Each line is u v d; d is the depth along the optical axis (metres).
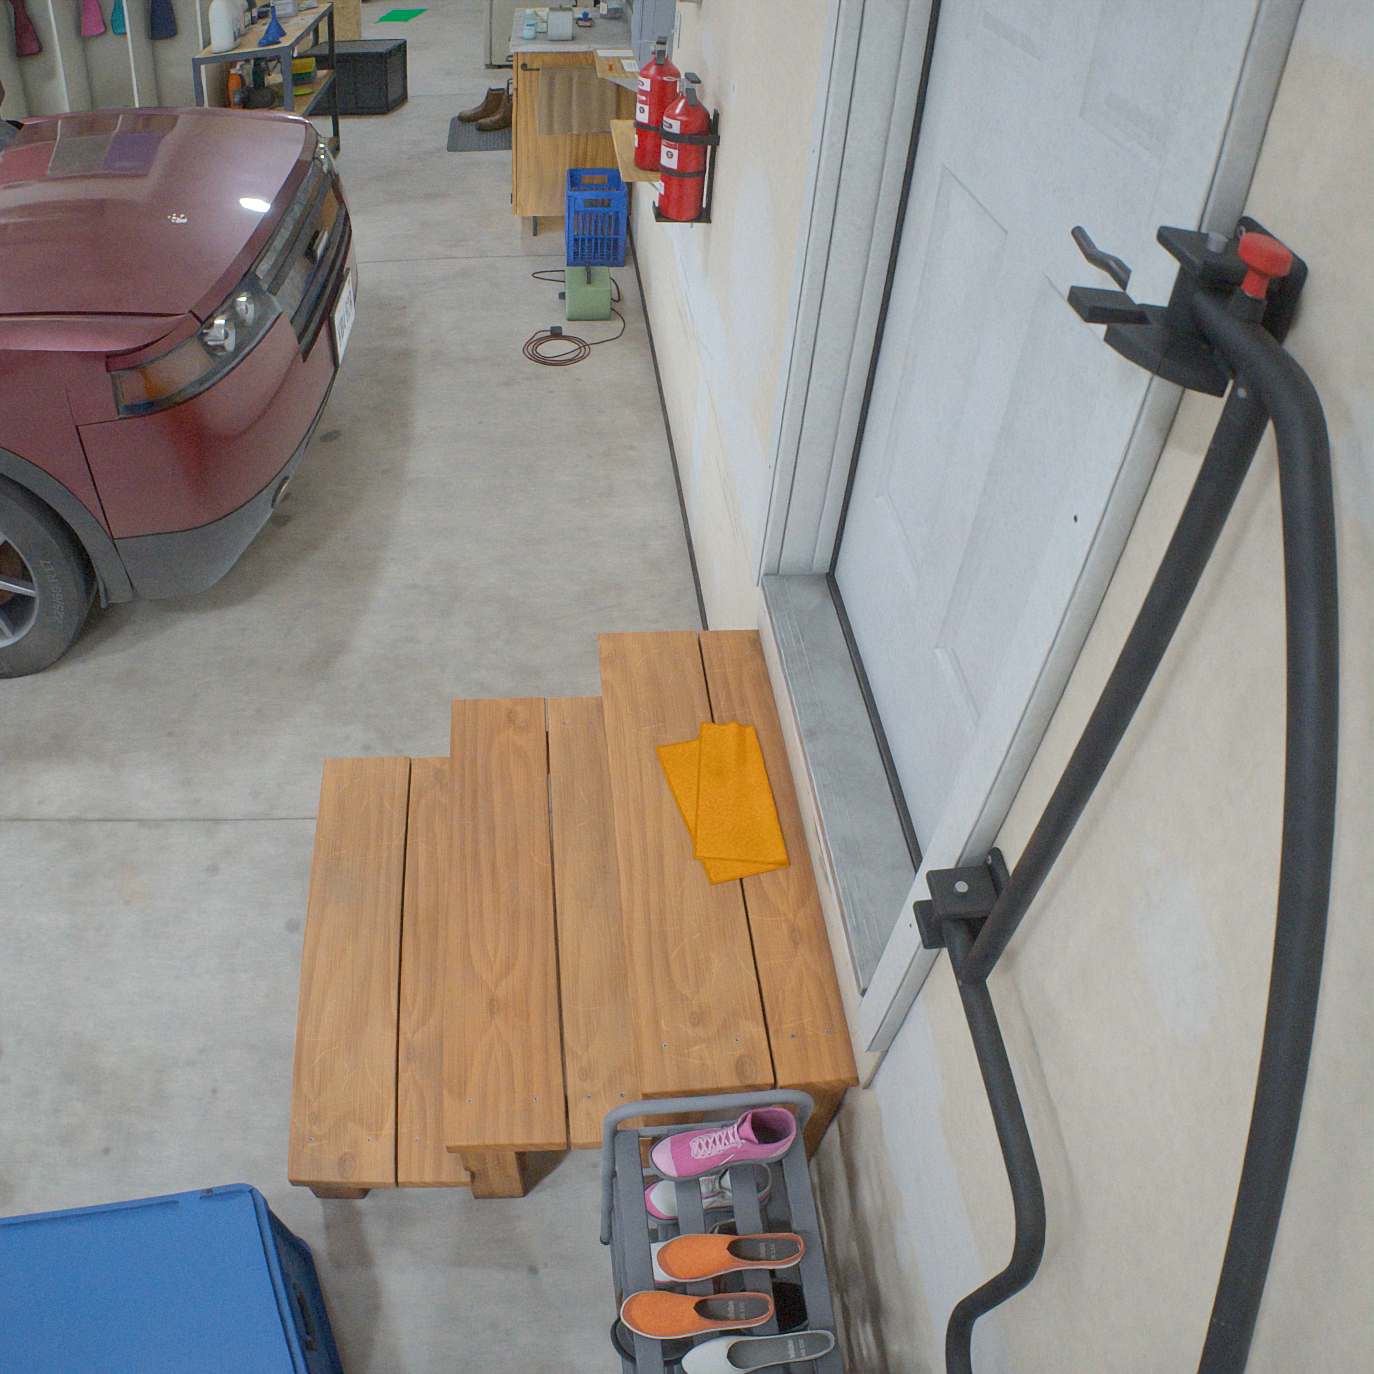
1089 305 0.557
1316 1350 0.469
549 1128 1.515
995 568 1.208
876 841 1.505
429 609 2.777
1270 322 0.529
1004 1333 0.914
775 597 1.852
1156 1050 0.696
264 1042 1.906
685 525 3.048
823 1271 1.183
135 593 2.753
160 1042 1.873
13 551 2.300
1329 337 0.493
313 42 6.983
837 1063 1.443
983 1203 0.998
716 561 2.568
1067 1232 0.809
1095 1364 0.725
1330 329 0.491
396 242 4.423
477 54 7.074
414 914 1.953
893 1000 1.221
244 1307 1.276
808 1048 1.458
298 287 2.498
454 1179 1.604
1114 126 0.853
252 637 2.664
